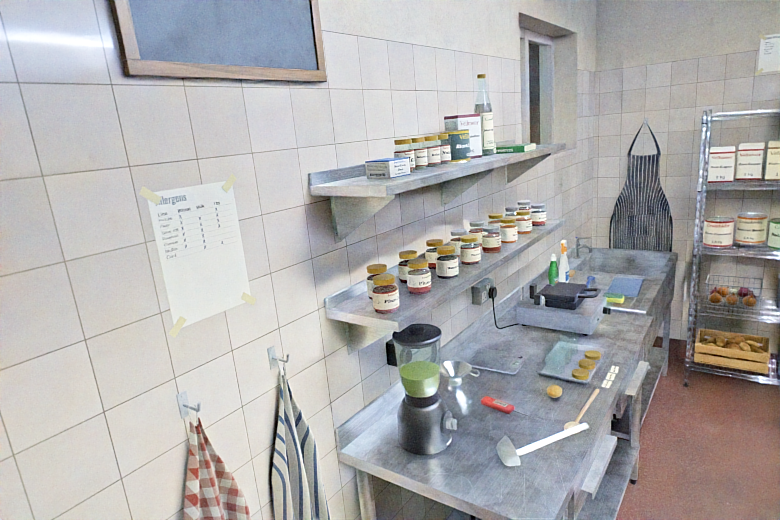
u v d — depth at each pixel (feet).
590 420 5.249
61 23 2.837
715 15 10.320
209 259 3.735
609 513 6.896
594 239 12.881
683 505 7.854
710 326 11.850
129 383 3.320
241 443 4.124
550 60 10.829
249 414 4.169
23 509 2.874
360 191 4.189
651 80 11.263
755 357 10.395
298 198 4.426
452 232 6.174
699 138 11.022
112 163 3.122
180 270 3.550
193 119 3.545
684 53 10.786
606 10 11.419
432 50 6.013
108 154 3.098
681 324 12.205
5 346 2.741
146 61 3.178
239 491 3.927
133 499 3.406
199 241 3.655
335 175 4.726
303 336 4.614
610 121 11.960
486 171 6.032
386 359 5.738
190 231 3.589
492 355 6.775
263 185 4.098
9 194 2.702
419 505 6.634
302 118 4.390
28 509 2.895
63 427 3.013
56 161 2.871
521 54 9.648
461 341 7.134
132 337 3.312
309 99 4.440
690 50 10.712
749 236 10.311
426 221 6.210
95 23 2.980
